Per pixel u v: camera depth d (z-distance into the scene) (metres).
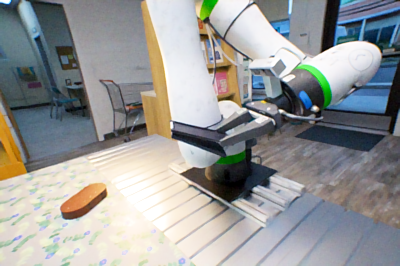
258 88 4.605
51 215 0.726
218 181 0.751
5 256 0.604
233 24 0.593
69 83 6.443
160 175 0.910
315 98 0.438
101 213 0.711
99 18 3.602
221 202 0.713
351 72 0.440
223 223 0.626
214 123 0.540
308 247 0.533
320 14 3.388
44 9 5.962
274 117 0.416
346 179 2.246
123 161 1.078
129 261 0.533
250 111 0.504
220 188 0.721
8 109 3.221
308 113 0.454
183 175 0.819
